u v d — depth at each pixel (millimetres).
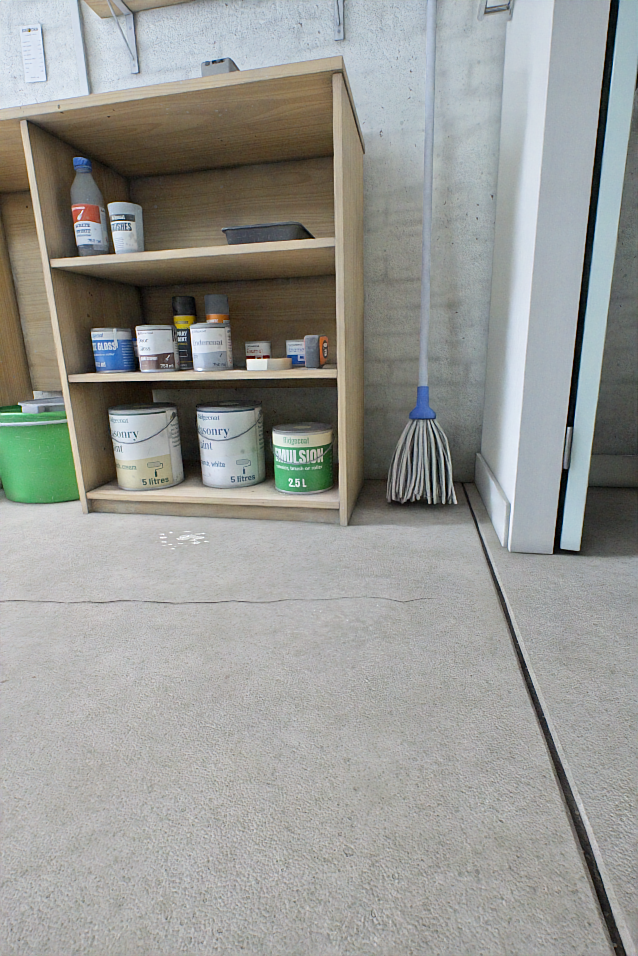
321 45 1265
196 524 1178
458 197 1290
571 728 524
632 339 1291
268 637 706
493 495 1115
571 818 426
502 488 1081
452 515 1189
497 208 1240
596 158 933
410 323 1397
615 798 442
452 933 343
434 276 1351
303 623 740
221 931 349
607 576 860
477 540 1033
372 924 350
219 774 479
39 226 1100
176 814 439
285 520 1185
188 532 1127
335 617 754
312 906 363
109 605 810
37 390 1666
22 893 377
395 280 1375
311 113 1057
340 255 985
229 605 799
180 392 1596
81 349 1237
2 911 365
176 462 1308
